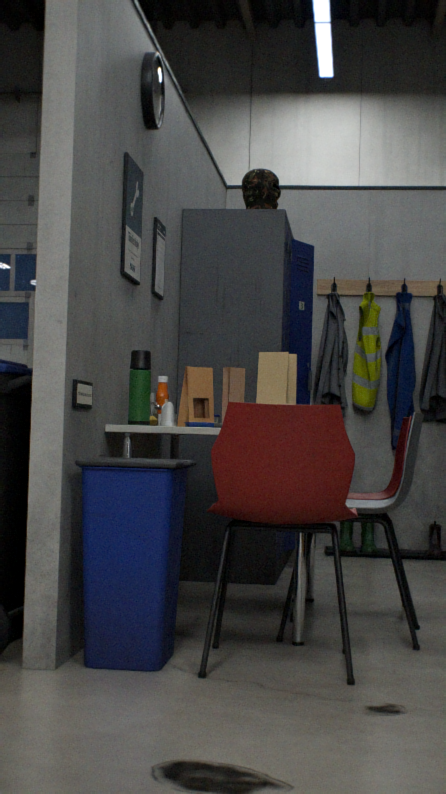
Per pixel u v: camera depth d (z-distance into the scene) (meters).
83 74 3.512
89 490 3.395
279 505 3.364
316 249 7.323
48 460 3.380
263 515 3.392
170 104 5.131
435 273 7.230
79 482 3.595
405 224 7.263
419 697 3.144
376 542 7.208
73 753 2.499
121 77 4.069
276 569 5.512
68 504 3.462
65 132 3.412
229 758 2.496
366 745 2.635
